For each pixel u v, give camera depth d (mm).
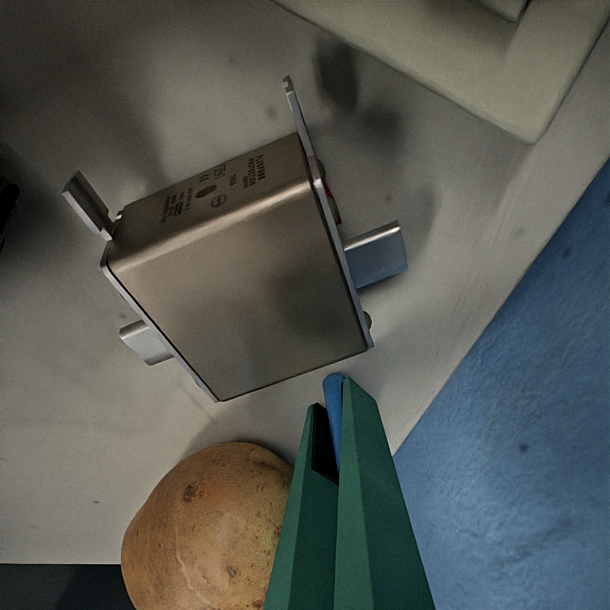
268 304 97
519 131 84
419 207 113
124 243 86
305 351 110
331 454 142
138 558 149
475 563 164
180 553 136
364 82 90
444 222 117
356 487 105
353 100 92
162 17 77
